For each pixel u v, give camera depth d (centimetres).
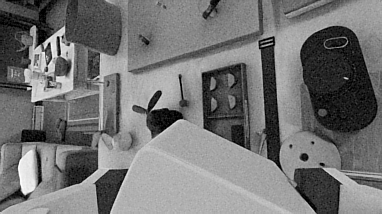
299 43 31.6
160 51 48.2
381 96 25.5
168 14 47.2
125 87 59.3
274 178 9.0
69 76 182.9
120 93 60.7
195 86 43.6
